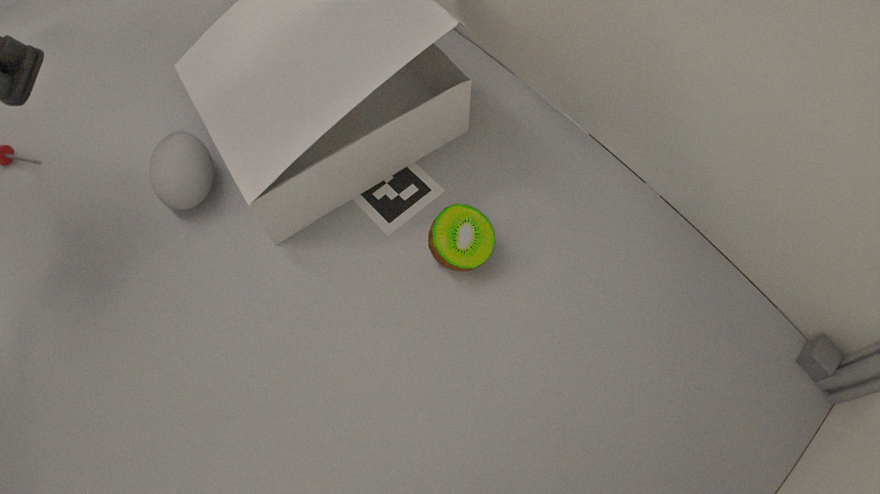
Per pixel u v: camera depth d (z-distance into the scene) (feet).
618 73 1.370
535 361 1.340
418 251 1.491
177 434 1.272
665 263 1.448
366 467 1.234
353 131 1.684
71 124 1.778
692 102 1.213
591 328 1.373
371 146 1.416
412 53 1.226
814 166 1.003
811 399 1.239
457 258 1.358
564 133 1.660
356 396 1.315
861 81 0.788
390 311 1.415
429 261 1.476
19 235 1.564
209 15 2.003
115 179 1.647
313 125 1.265
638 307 1.393
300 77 1.318
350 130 1.686
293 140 1.276
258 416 1.294
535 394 1.302
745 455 1.191
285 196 1.354
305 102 1.291
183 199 1.456
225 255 1.504
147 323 1.414
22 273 1.497
